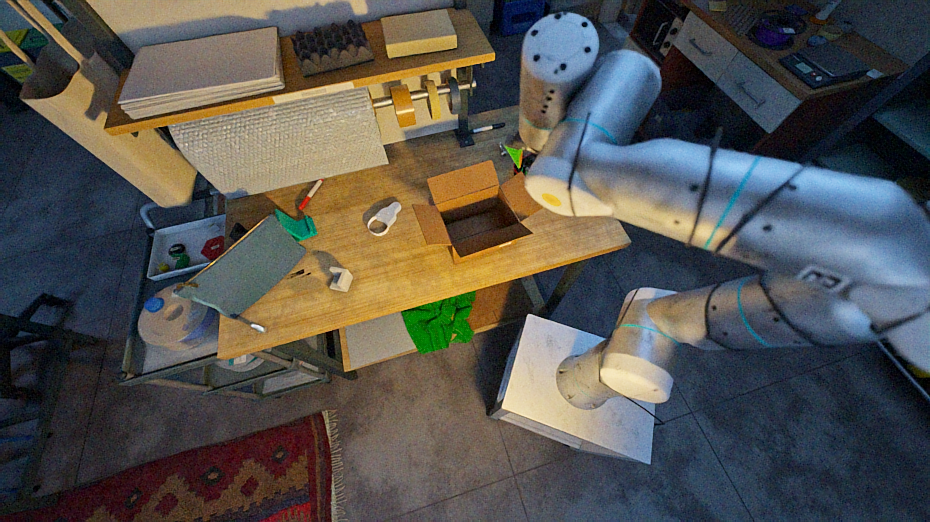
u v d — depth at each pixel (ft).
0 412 5.306
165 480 4.804
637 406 2.992
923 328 0.836
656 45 6.497
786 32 4.614
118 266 6.544
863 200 0.866
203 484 4.763
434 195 2.939
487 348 5.620
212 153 2.502
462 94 3.334
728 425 4.993
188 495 4.706
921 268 0.817
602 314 5.860
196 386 3.730
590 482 4.692
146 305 3.074
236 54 2.242
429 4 2.627
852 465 4.720
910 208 0.837
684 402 5.156
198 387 3.757
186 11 2.251
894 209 0.836
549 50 1.343
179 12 2.245
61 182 7.643
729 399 5.161
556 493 4.640
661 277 6.174
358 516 4.566
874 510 4.473
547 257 3.063
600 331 5.716
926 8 4.373
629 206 1.237
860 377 5.273
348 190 3.497
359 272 3.032
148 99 2.046
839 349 5.485
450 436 5.005
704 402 5.150
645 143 1.210
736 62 5.067
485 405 5.198
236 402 5.300
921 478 4.630
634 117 1.362
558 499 4.607
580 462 4.809
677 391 5.234
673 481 4.676
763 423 4.995
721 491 4.610
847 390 5.187
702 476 4.697
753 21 5.136
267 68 2.159
